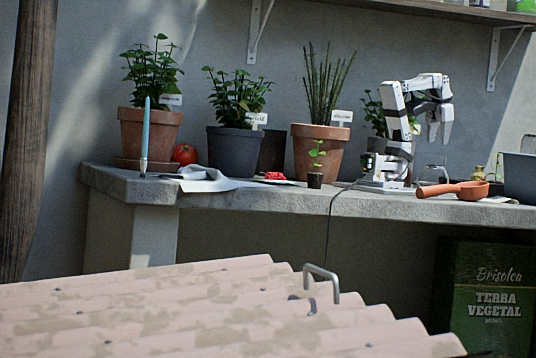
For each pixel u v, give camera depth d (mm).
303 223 2964
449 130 2770
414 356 1415
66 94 2723
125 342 1513
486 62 3114
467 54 3092
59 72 2713
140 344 1511
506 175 2819
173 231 2344
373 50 2994
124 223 2380
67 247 2754
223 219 2887
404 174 2696
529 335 2963
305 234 2968
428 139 2830
